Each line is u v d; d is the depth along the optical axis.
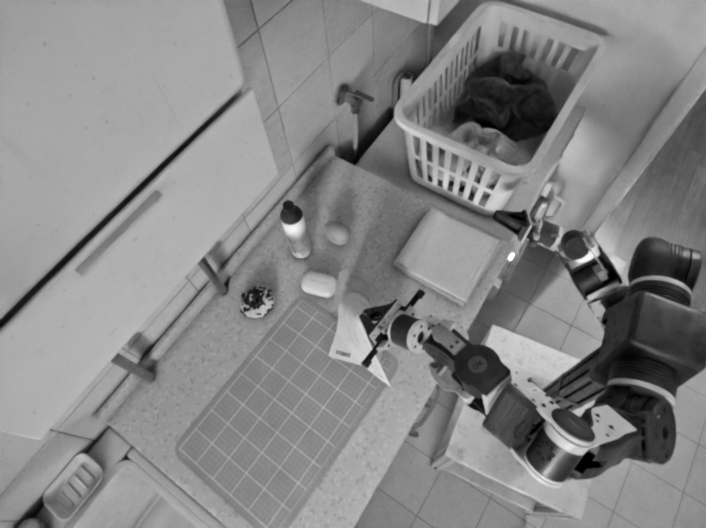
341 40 1.135
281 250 1.212
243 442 0.984
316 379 1.042
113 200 0.394
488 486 1.593
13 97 0.287
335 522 0.905
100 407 1.004
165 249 0.483
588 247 0.997
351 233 1.228
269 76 0.967
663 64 1.274
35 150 0.315
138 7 0.330
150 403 1.035
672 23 1.182
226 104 0.487
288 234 1.092
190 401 1.033
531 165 1.047
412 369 1.046
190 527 1.181
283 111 1.070
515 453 0.603
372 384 1.031
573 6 1.295
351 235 1.225
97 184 0.373
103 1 0.306
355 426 0.989
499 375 0.629
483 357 0.653
